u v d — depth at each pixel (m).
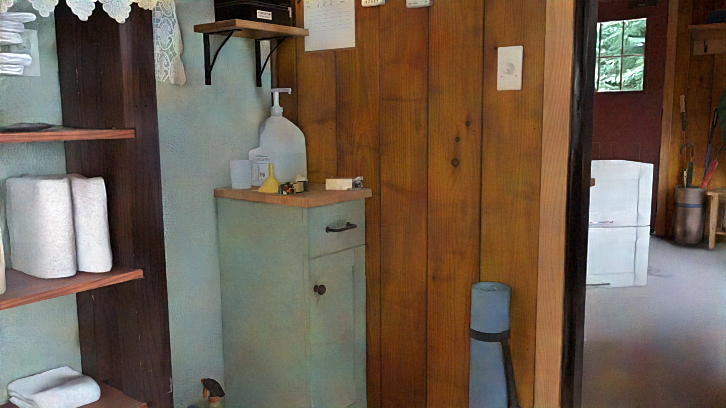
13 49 1.520
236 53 2.072
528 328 1.724
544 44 1.603
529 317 1.718
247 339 2.000
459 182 1.803
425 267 1.912
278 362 1.921
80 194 1.454
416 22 1.829
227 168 2.081
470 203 1.789
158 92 1.852
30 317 1.611
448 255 1.855
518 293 1.730
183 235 1.964
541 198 1.638
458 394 1.892
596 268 3.821
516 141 1.681
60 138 1.328
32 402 1.490
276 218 1.851
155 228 1.525
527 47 1.631
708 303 3.525
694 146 5.207
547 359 1.681
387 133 1.941
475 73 1.731
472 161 1.769
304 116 2.148
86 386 1.537
